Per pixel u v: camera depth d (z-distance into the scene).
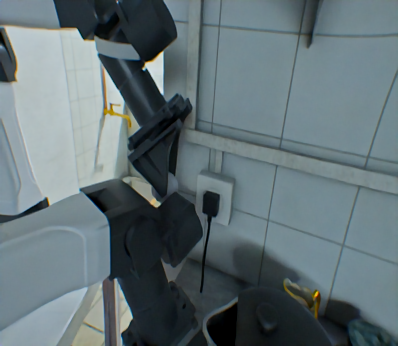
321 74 0.462
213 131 0.565
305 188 0.527
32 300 0.225
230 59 0.511
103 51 0.384
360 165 0.481
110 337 0.871
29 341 0.520
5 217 0.546
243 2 0.476
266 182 0.553
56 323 0.543
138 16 0.361
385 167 0.468
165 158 0.415
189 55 0.522
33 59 1.499
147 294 0.323
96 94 1.951
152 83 0.413
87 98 1.877
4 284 0.207
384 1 0.414
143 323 0.340
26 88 1.486
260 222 0.585
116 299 0.821
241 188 0.579
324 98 0.471
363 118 0.459
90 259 0.244
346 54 0.443
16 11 0.415
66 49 1.666
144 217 0.276
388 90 0.438
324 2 0.435
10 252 0.207
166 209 0.353
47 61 1.569
